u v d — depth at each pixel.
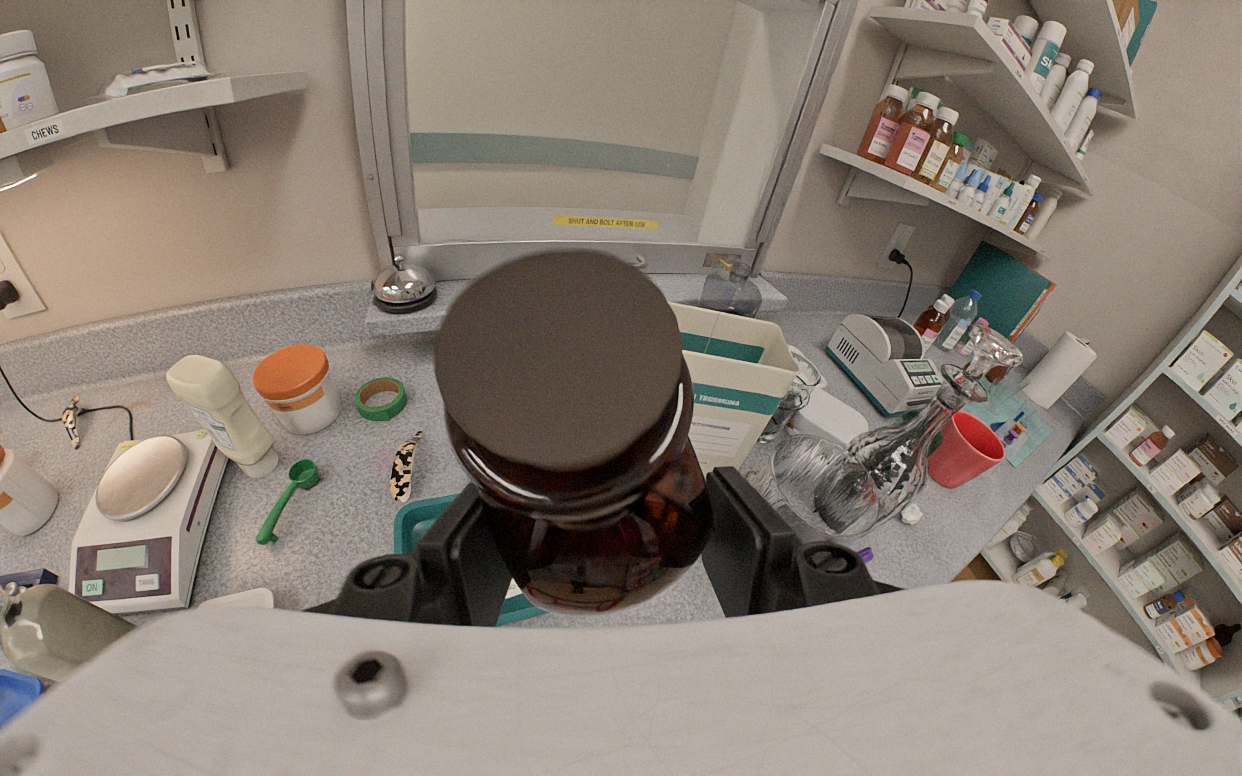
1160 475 0.565
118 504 0.213
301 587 0.271
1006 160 0.772
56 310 0.258
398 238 0.433
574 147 1.724
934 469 0.524
